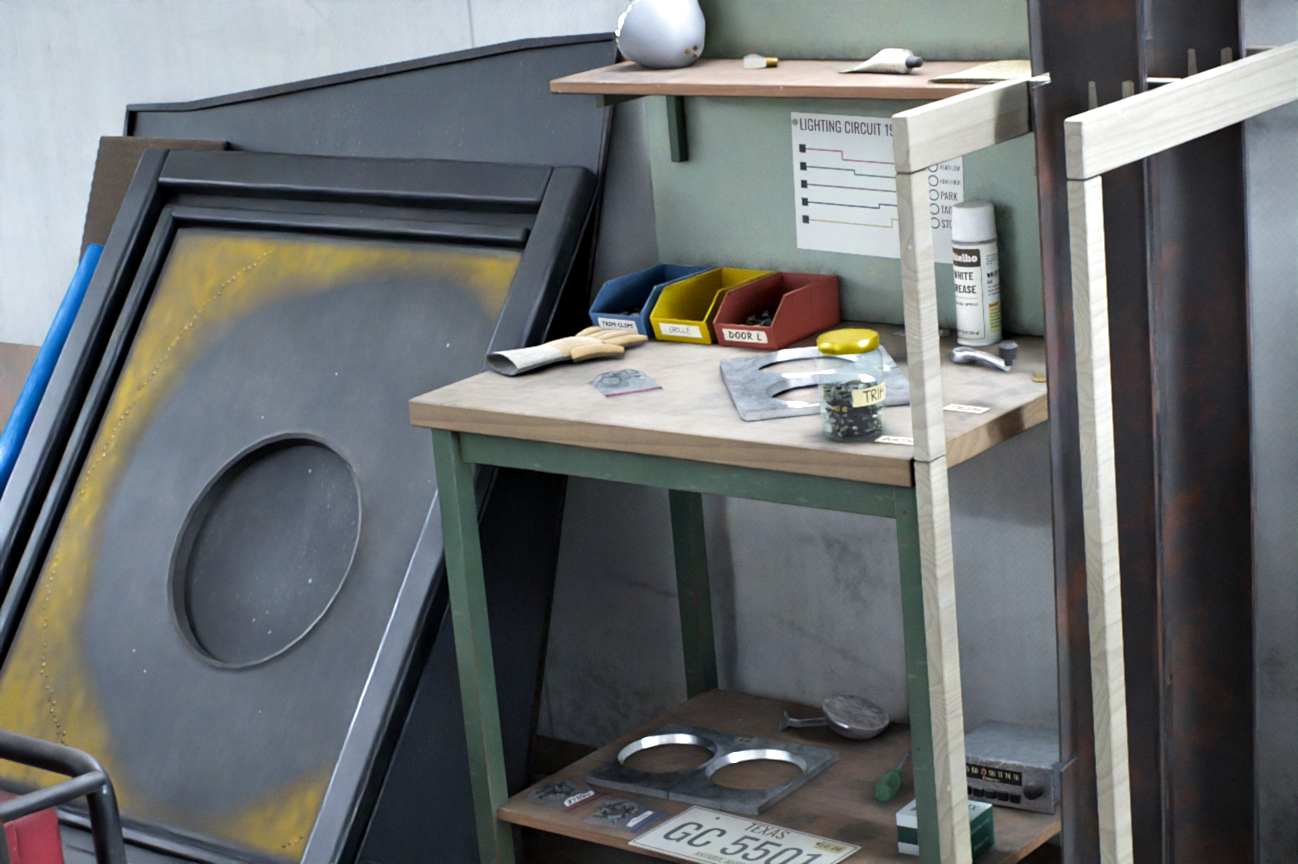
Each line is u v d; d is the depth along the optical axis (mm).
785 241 4108
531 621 4296
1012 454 4020
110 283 4762
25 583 4589
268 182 4626
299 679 4138
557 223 4189
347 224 4488
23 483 4672
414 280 4353
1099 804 3265
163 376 4609
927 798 3481
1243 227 3541
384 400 4280
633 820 3907
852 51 3941
